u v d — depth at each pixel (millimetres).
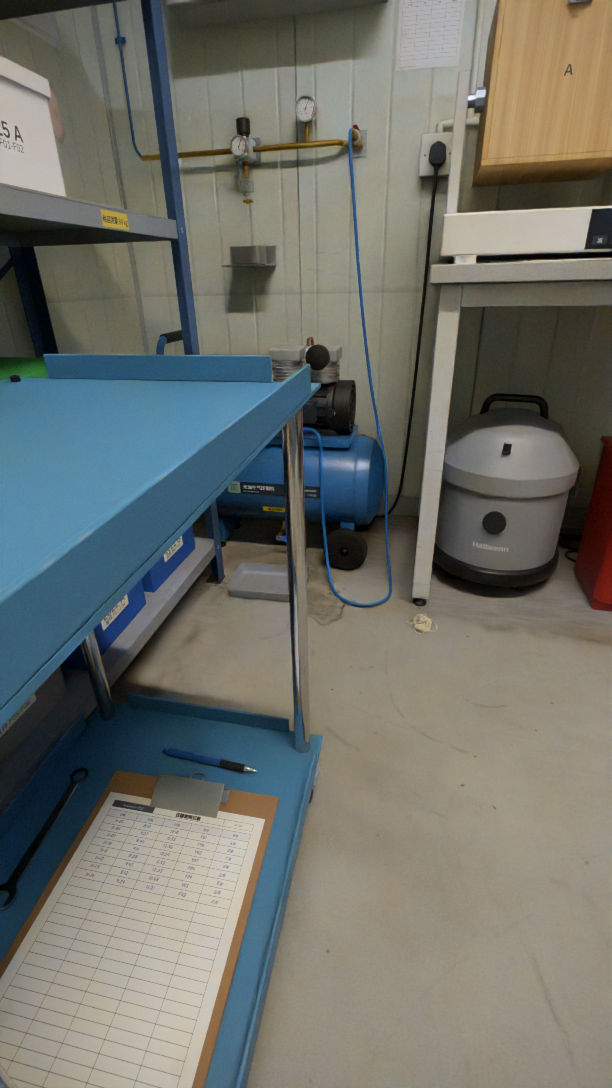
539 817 752
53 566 137
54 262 1230
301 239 1412
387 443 1619
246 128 1286
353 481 1295
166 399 446
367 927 629
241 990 471
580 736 882
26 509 233
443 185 1284
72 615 147
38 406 431
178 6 1157
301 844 723
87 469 282
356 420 1608
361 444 1329
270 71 1259
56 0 881
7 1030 446
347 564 1383
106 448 317
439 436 1039
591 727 898
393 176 1299
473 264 865
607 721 910
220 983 473
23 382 540
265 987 462
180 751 697
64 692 831
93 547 154
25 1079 419
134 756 706
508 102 889
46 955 496
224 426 259
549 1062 518
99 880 557
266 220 1411
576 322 1352
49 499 244
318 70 1237
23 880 562
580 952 601
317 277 1447
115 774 677
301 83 1256
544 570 1222
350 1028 545
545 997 565
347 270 1421
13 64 620
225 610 1242
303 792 651
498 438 1122
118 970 484
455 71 1181
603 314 1330
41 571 133
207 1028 445
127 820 619
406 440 1549
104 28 1297
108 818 622
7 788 681
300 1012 558
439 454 1056
